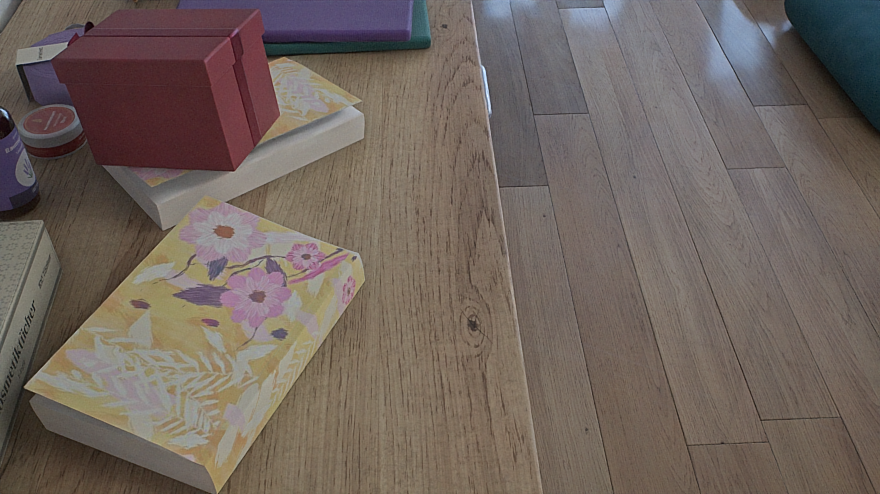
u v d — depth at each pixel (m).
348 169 0.781
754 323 1.870
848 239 2.062
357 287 0.664
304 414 0.585
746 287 1.950
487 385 0.601
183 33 0.685
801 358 1.798
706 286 1.954
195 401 0.553
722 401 1.720
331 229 0.722
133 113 0.688
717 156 2.305
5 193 0.716
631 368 1.785
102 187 0.767
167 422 0.540
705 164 2.280
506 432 0.573
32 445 0.570
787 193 2.190
